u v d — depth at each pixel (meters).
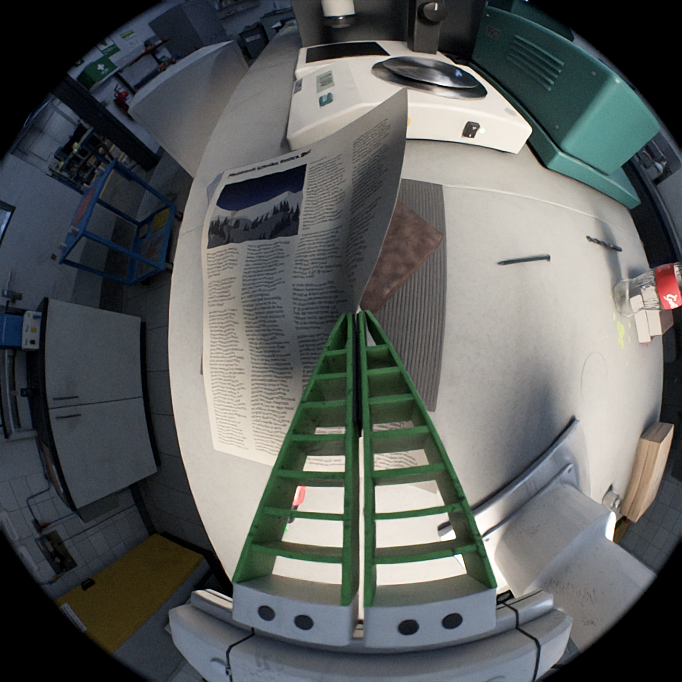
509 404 0.161
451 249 0.175
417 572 0.156
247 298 0.163
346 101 0.139
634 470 0.111
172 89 0.359
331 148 0.144
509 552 0.112
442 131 0.158
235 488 0.182
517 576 0.084
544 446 0.152
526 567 0.082
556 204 0.163
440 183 0.179
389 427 0.146
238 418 0.177
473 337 0.169
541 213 0.165
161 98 0.365
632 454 0.121
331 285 0.150
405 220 0.150
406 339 0.170
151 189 0.848
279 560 0.172
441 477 0.051
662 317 0.086
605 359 0.146
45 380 0.403
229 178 0.175
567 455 0.137
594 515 0.068
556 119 0.091
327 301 0.151
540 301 0.162
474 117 0.128
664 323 0.085
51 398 0.425
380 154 0.104
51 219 0.426
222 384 0.182
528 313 0.163
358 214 0.122
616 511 0.112
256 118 0.214
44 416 0.357
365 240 0.102
